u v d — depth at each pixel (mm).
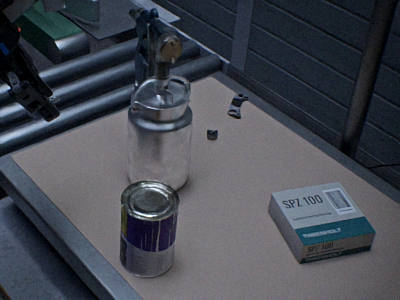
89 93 1323
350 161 1133
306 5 2108
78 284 1055
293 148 1157
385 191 1076
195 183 1085
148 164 1025
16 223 1156
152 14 963
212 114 1230
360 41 1986
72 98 1303
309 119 2278
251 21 2342
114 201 1050
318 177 1099
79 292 1042
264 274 939
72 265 985
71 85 1305
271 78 2362
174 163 1026
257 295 910
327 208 989
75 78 1453
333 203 997
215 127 1200
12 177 1093
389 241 989
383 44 1044
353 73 2052
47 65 2971
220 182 1087
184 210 1036
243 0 2331
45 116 913
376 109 2028
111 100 1275
